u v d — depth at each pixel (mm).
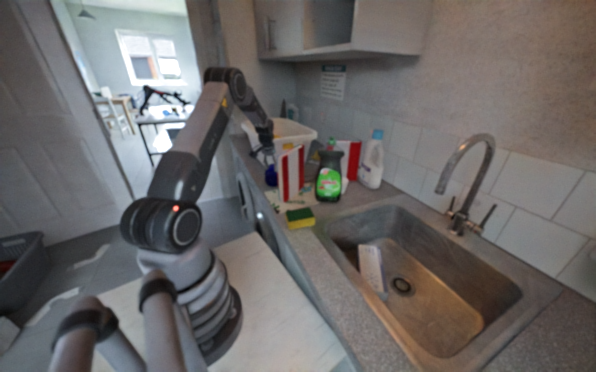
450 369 396
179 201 375
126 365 191
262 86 1716
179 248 372
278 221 771
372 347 426
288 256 887
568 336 456
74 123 1633
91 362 126
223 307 481
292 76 1786
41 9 1355
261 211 1323
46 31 1397
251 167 1185
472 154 708
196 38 1786
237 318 531
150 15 5005
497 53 609
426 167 867
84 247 1807
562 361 415
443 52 735
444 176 540
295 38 1006
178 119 3149
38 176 1614
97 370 468
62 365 117
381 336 444
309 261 613
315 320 577
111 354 178
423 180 891
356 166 1035
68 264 1650
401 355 415
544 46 527
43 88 1477
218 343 482
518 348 433
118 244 1849
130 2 4233
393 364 402
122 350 184
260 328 555
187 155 395
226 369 477
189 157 395
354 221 834
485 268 634
